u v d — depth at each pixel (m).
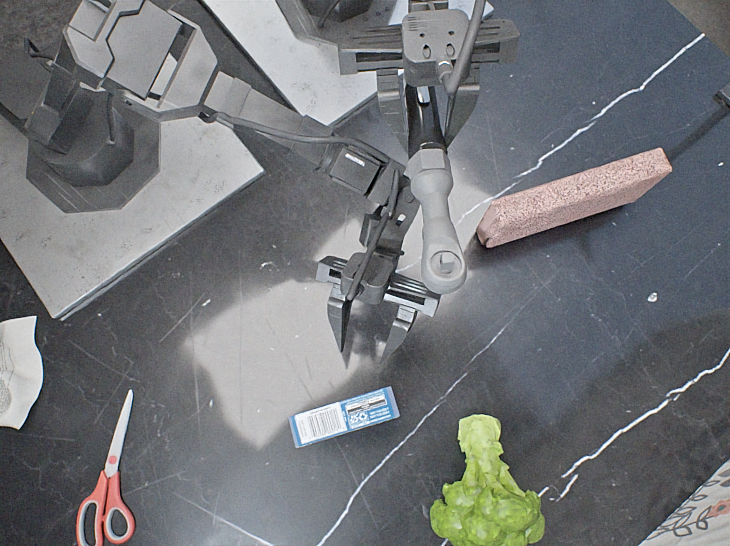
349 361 0.826
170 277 0.858
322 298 0.850
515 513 0.639
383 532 0.767
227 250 0.869
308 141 0.578
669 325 0.840
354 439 0.798
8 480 0.783
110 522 0.765
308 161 0.602
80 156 0.804
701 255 0.868
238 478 0.784
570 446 0.796
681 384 0.818
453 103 0.505
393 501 0.777
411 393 0.814
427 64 0.385
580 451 0.794
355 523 0.770
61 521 0.770
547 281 0.857
